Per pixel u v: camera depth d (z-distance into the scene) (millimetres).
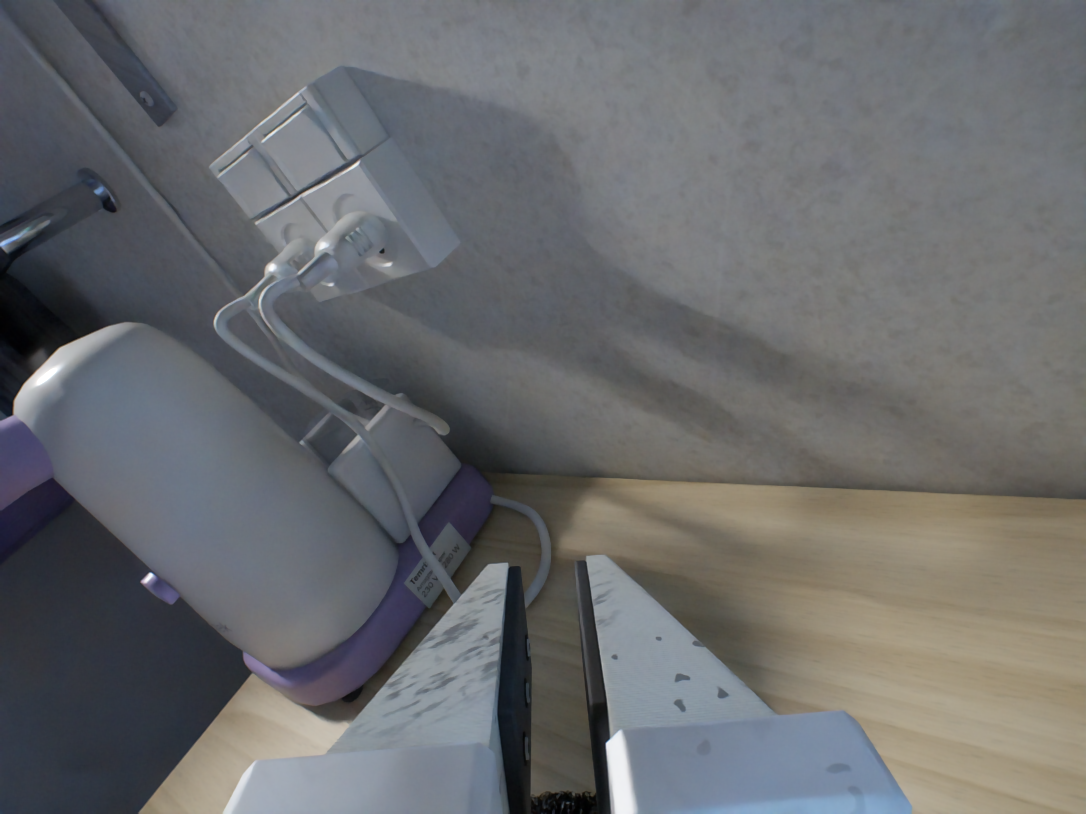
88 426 290
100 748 1006
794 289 248
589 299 308
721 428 324
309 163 302
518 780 75
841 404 276
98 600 1014
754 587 288
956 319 224
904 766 208
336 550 353
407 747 60
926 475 279
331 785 57
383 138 295
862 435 282
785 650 258
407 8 248
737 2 191
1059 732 195
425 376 437
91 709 1000
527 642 99
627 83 225
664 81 218
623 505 375
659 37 209
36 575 960
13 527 851
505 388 398
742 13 192
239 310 327
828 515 297
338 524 359
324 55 285
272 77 311
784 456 316
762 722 60
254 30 295
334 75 279
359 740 67
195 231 458
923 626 238
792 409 292
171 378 310
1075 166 177
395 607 370
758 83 203
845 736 57
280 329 282
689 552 322
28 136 485
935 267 216
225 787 364
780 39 192
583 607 91
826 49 188
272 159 316
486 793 56
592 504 390
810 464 310
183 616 1099
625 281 288
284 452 349
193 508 312
